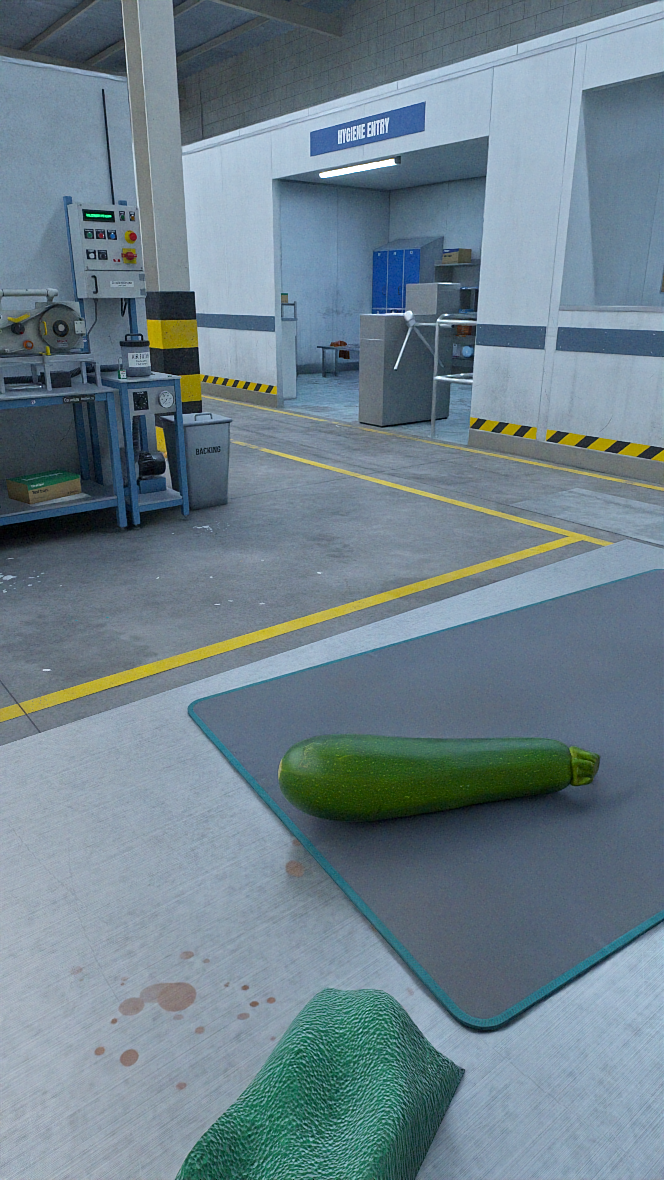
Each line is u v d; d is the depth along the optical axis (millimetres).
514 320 5660
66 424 4216
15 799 482
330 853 431
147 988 351
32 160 3740
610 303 5691
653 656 665
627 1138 288
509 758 460
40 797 484
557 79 4974
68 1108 299
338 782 426
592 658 661
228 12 12113
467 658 662
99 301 4133
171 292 5545
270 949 372
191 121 15843
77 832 452
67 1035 329
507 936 376
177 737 549
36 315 3699
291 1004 343
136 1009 340
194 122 15764
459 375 6645
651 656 665
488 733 549
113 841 445
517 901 397
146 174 5446
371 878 413
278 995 347
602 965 362
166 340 5627
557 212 5187
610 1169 278
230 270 8498
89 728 561
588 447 5406
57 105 3738
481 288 5833
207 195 8525
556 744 472
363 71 11789
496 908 393
